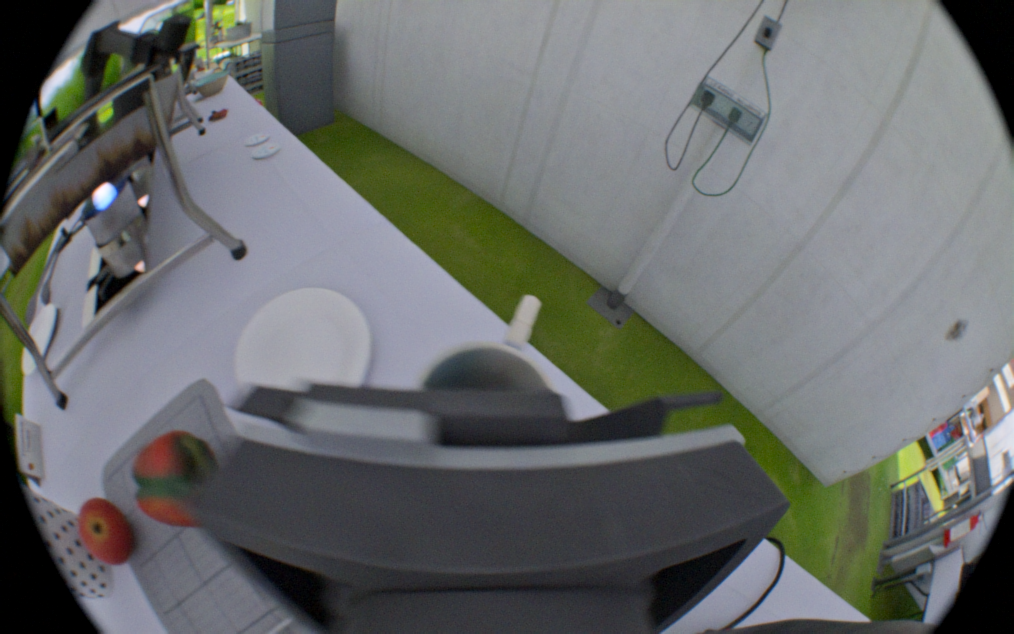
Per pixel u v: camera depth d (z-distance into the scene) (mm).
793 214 801
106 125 75
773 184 802
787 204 800
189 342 230
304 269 327
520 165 1477
